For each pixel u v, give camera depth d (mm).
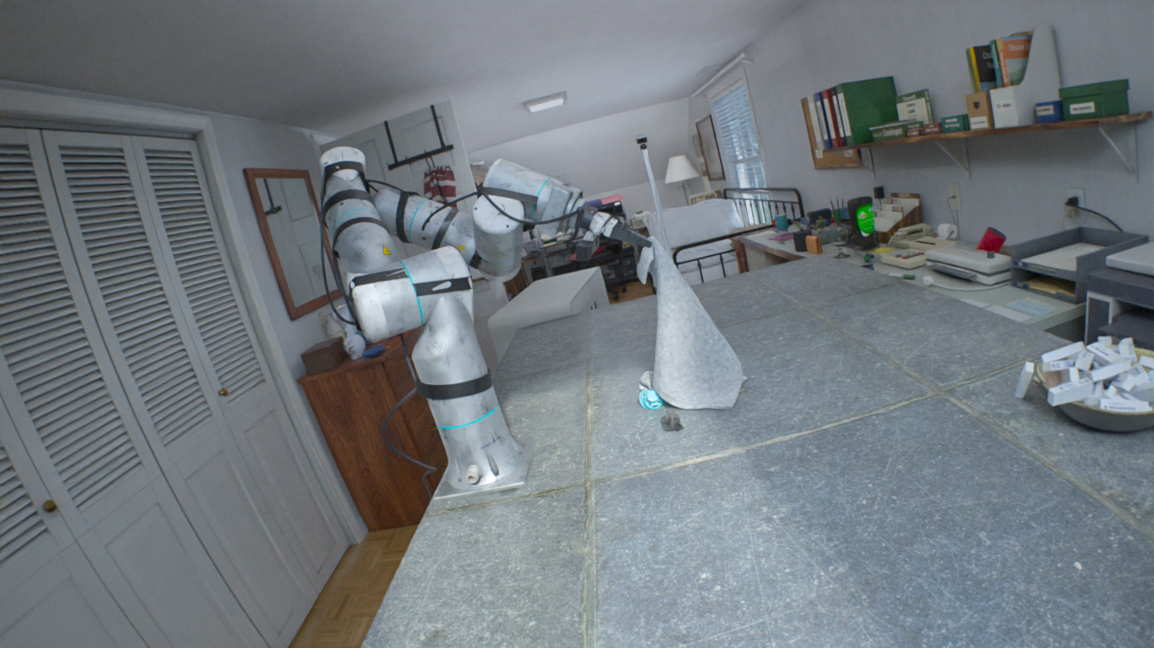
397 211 1044
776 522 623
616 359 1414
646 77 4083
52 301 1051
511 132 5336
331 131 2938
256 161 2137
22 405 895
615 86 4190
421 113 2765
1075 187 1218
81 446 1046
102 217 1263
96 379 1161
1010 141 1449
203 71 1445
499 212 952
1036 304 1100
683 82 4714
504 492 882
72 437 1027
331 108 2474
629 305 1970
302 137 2617
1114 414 473
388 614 622
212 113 1834
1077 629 318
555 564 662
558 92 3876
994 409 677
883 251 2000
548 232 989
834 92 2139
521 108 4144
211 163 1794
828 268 1742
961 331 966
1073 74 1091
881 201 2472
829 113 2246
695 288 1962
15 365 904
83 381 1102
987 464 574
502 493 880
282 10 1286
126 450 1197
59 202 1091
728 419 927
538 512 797
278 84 1859
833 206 3071
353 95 2393
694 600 537
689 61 3767
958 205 1849
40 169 1028
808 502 640
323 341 2463
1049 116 1080
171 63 1285
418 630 584
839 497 628
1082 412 516
